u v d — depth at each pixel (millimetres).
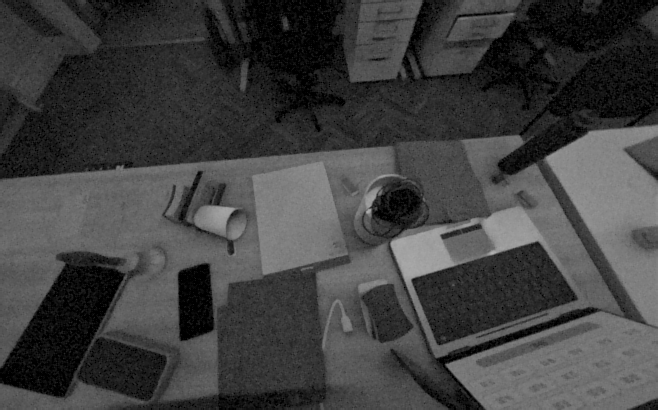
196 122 1582
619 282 425
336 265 431
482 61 1787
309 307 389
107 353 362
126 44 1985
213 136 1524
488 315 381
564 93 710
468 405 316
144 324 402
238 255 450
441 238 438
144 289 427
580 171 525
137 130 1563
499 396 270
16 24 1641
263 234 460
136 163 1444
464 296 394
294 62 1025
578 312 376
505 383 284
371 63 1531
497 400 266
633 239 456
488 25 1294
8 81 1570
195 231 473
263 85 1727
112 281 427
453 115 1556
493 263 416
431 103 1608
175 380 366
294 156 549
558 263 413
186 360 377
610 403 233
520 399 260
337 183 514
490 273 409
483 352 343
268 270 430
